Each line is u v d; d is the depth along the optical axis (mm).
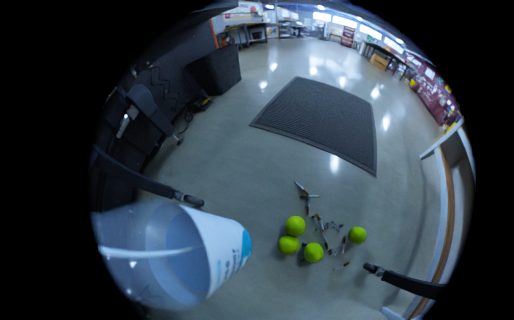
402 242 342
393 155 489
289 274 350
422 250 290
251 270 356
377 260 336
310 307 294
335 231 392
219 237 81
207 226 74
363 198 425
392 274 165
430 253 253
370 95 692
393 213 394
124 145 221
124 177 98
